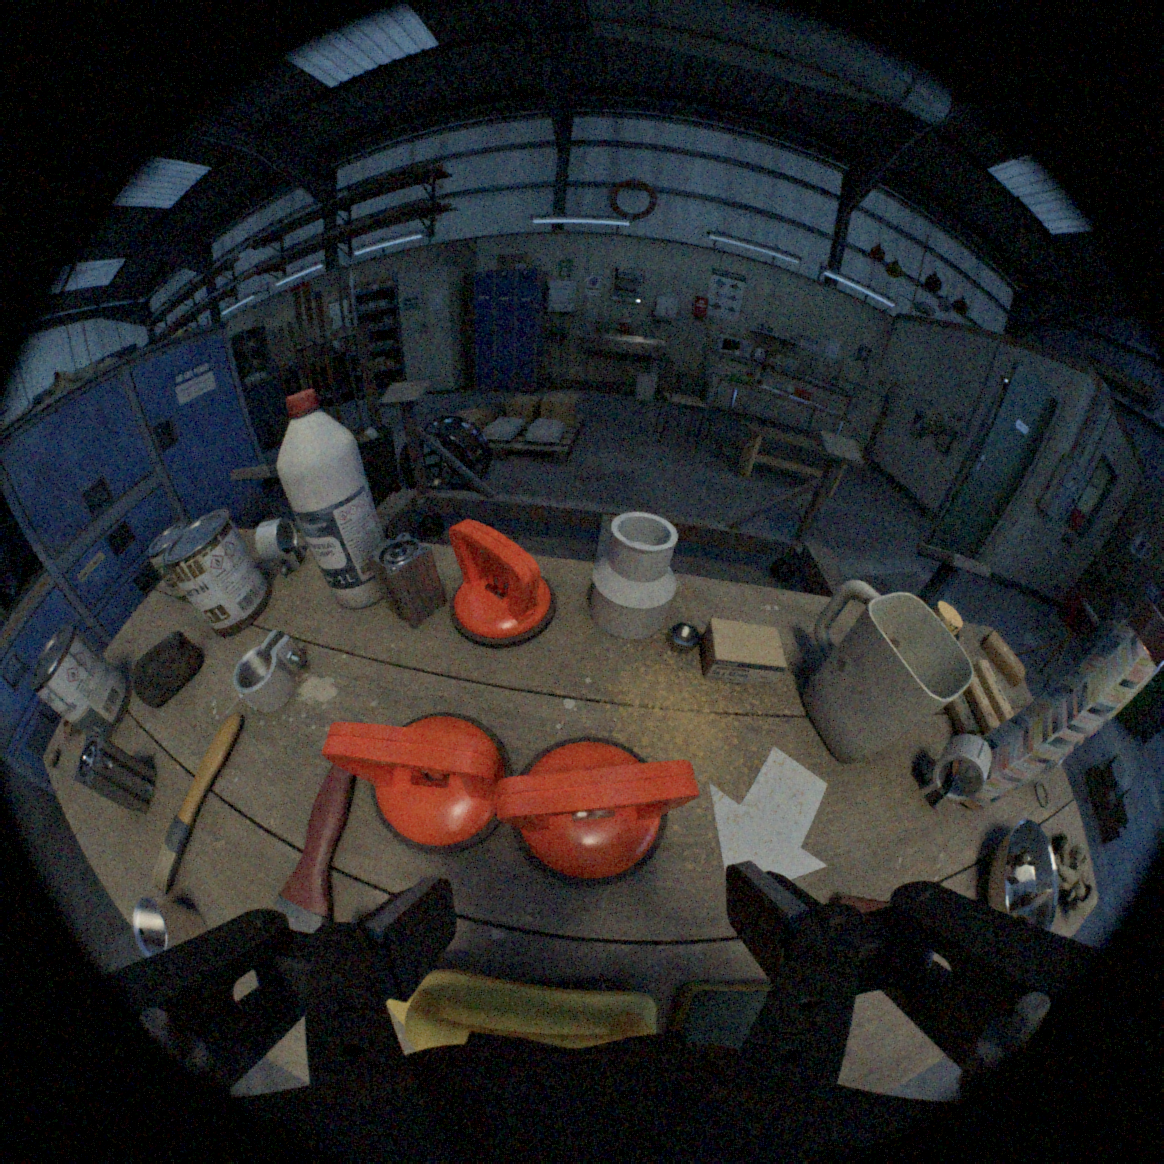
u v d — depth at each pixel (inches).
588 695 12.28
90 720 4.66
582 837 7.89
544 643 13.80
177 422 37.45
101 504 23.11
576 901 7.32
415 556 12.26
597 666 13.22
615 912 7.13
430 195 99.07
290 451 8.81
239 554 11.42
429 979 4.41
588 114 68.62
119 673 7.33
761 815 9.17
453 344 156.09
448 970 4.76
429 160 83.91
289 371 149.92
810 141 56.87
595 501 86.54
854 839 8.21
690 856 8.35
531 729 11.12
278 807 7.45
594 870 7.46
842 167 63.36
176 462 40.46
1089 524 51.88
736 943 6.28
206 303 101.10
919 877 6.60
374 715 10.66
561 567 17.22
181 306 106.43
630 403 170.28
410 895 2.49
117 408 20.67
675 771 6.90
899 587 73.88
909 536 99.06
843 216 85.32
